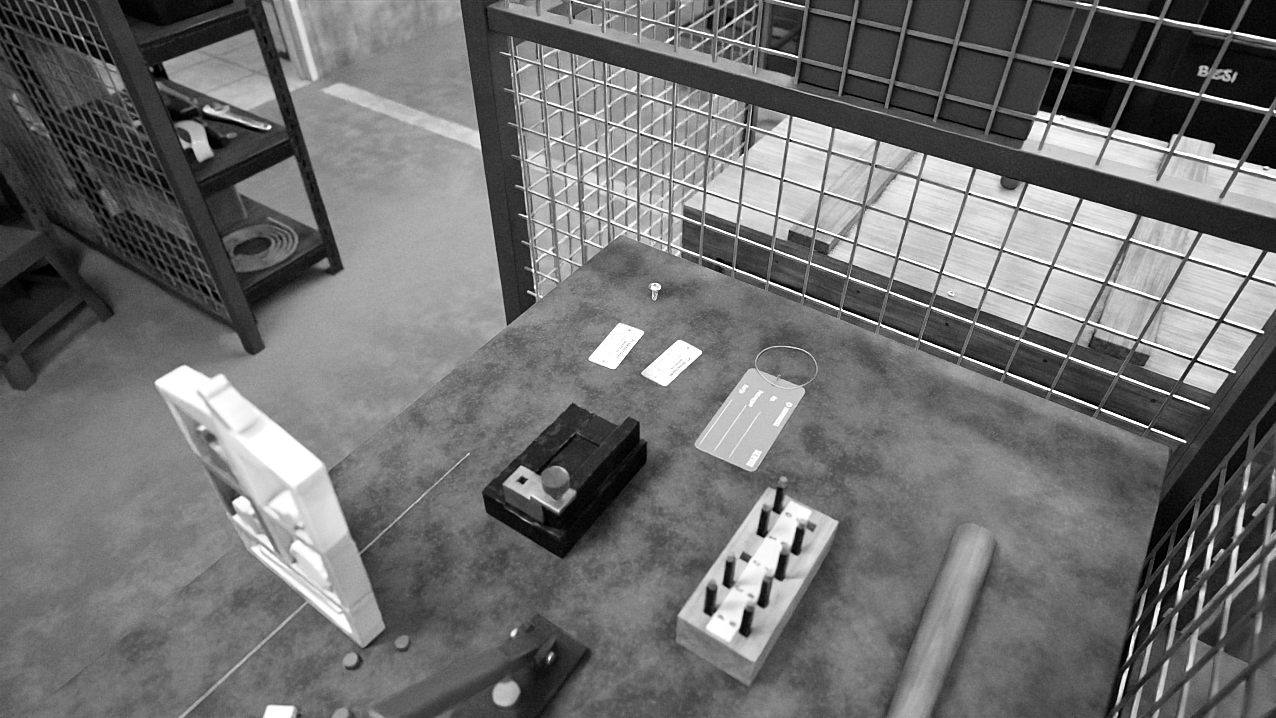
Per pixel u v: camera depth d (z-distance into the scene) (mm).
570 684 552
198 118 2155
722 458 700
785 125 1544
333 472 687
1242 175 1413
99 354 2200
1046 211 1324
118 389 2101
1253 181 1398
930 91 769
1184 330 1103
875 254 1232
